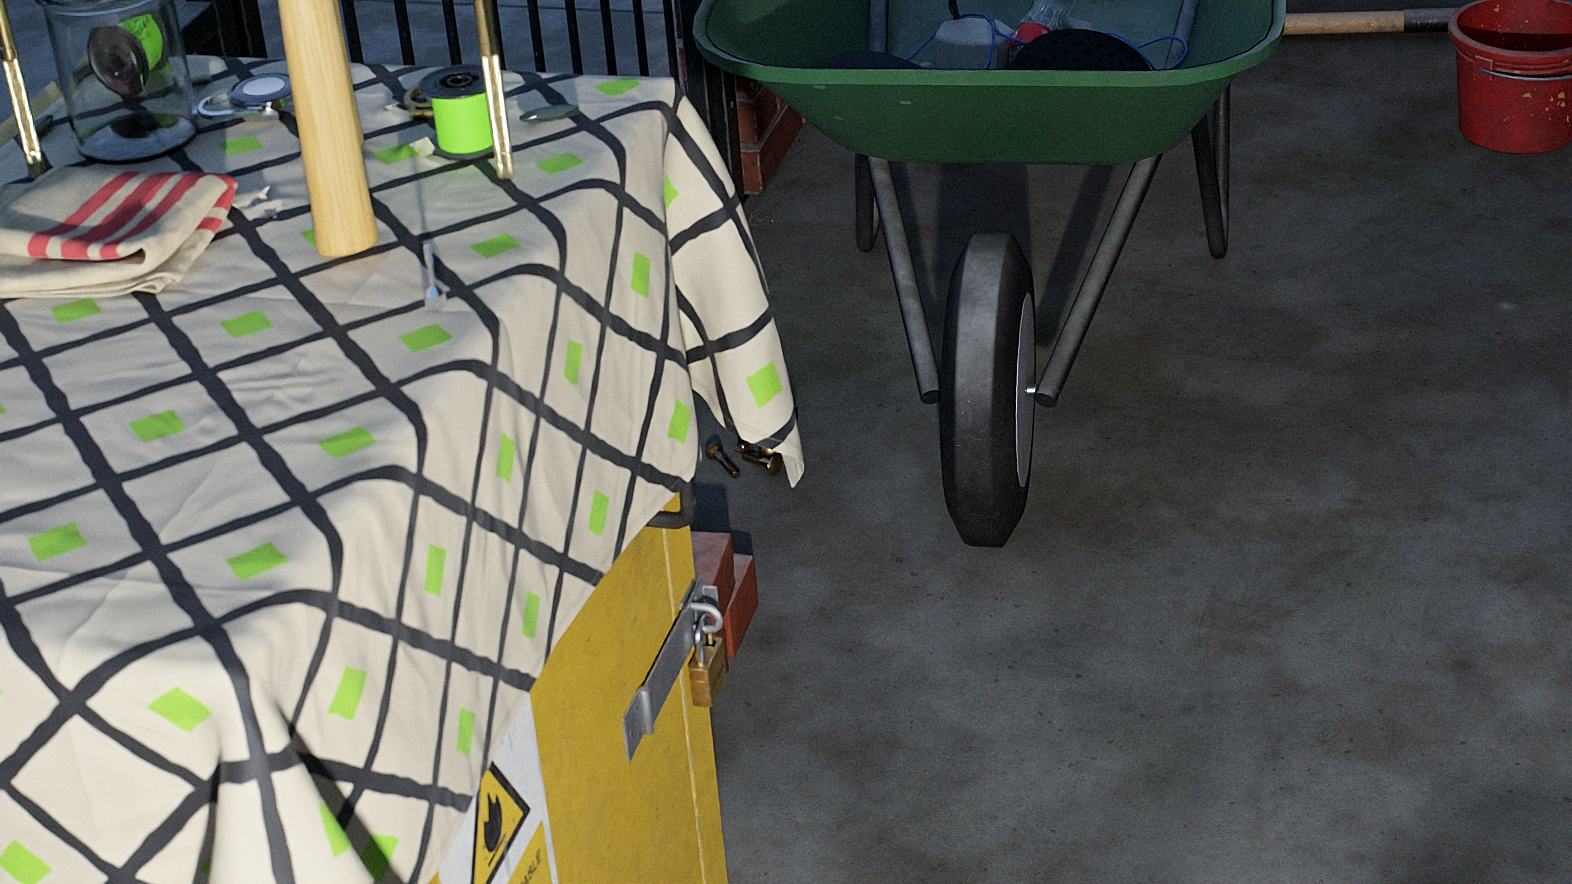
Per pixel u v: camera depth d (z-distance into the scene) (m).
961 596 2.751
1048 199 3.516
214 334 1.425
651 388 1.624
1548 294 3.210
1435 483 2.872
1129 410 3.044
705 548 2.632
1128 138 2.716
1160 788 2.465
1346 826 2.401
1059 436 3.006
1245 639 2.654
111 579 1.228
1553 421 2.963
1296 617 2.679
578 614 1.639
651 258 1.619
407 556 1.313
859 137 2.776
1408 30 3.868
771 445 1.757
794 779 2.513
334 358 1.394
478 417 1.392
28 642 1.187
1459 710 2.533
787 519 2.897
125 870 1.240
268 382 1.377
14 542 1.262
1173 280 3.302
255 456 1.314
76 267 1.478
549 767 1.611
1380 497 2.856
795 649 2.691
